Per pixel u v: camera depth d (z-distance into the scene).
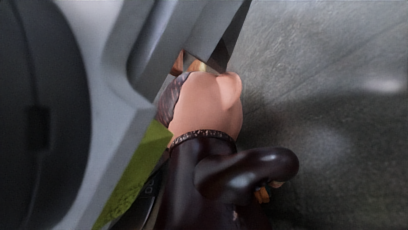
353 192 0.080
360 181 0.079
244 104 0.148
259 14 0.162
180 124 0.106
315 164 0.095
